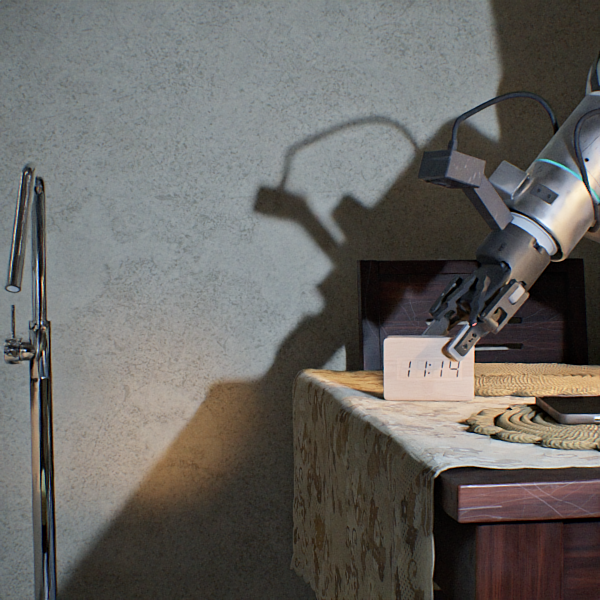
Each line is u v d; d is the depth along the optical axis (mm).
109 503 2468
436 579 1200
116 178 2443
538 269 1538
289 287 2492
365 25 2488
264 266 2485
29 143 2420
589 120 1561
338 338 2508
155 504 2479
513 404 1487
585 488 1023
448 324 1571
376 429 1317
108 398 2459
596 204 1546
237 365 2487
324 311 2503
